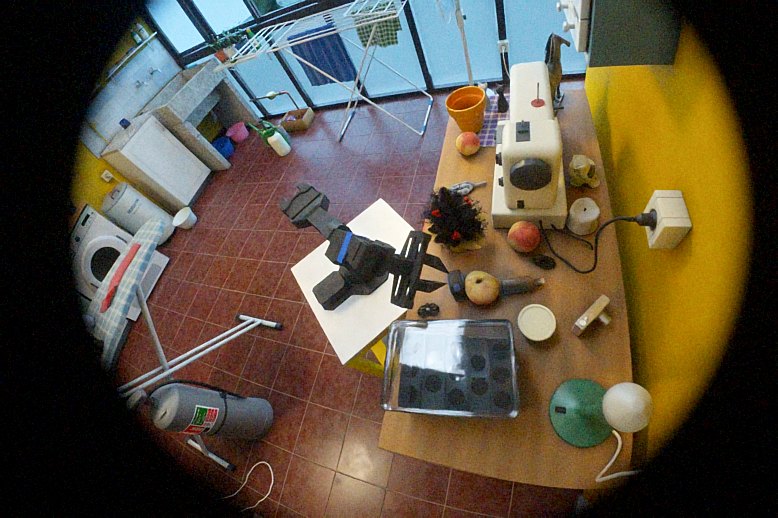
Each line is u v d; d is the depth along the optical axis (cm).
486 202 91.1
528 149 60.7
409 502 108.5
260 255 214.3
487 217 87.9
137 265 107.5
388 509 108.5
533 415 57.3
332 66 212.4
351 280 103.6
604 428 50.7
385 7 183.4
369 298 101.7
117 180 243.4
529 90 70.8
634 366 66.1
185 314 203.2
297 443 133.8
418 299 79.5
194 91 256.6
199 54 276.0
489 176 96.6
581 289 68.8
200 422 106.2
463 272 80.2
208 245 239.7
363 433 129.5
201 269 225.4
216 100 301.3
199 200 285.0
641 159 67.6
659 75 54.3
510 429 57.0
